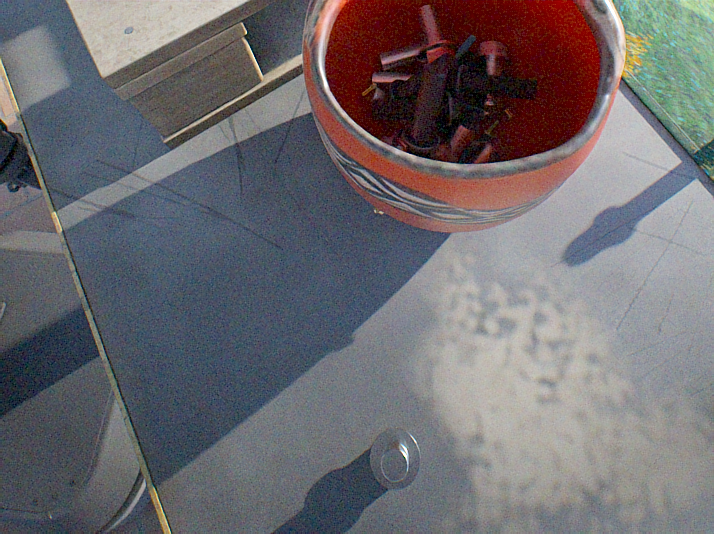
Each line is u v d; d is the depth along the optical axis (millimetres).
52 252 1036
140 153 516
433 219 365
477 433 399
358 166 342
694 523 369
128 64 402
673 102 519
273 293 451
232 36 446
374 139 319
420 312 440
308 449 397
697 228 464
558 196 482
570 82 441
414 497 382
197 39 424
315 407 410
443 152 437
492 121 505
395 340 430
